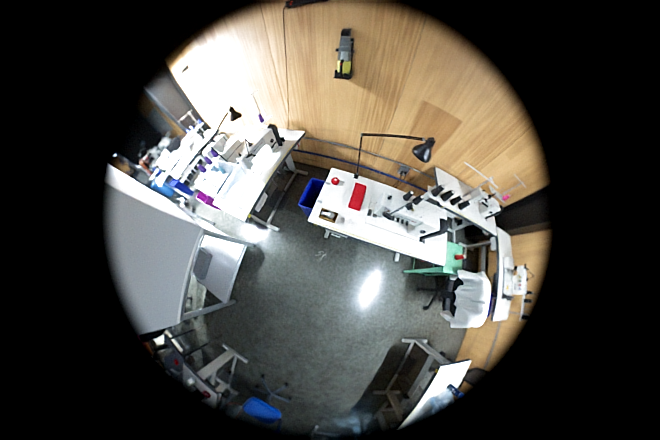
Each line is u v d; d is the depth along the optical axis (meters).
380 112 0.892
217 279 1.164
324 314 1.256
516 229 0.606
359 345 1.080
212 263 1.235
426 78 0.457
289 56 0.576
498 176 0.660
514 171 0.472
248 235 1.616
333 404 0.654
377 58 0.476
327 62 0.601
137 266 0.223
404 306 1.239
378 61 0.495
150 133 1.731
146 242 0.295
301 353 1.043
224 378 0.645
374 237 0.837
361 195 0.953
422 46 0.272
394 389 0.704
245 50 0.479
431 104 0.610
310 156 1.837
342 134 1.289
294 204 1.776
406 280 1.365
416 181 1.460
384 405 0.551
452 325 0.538
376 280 1.391
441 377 0.331
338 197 0.950
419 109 0.701
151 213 0.322
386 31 0.275
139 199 0.249
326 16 0.251
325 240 1.589
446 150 0.878
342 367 0.954
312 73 0.714
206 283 1.130
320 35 0.394
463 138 0.671
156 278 0.337
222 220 1.703
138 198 0.246
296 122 1.300
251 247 1.554
